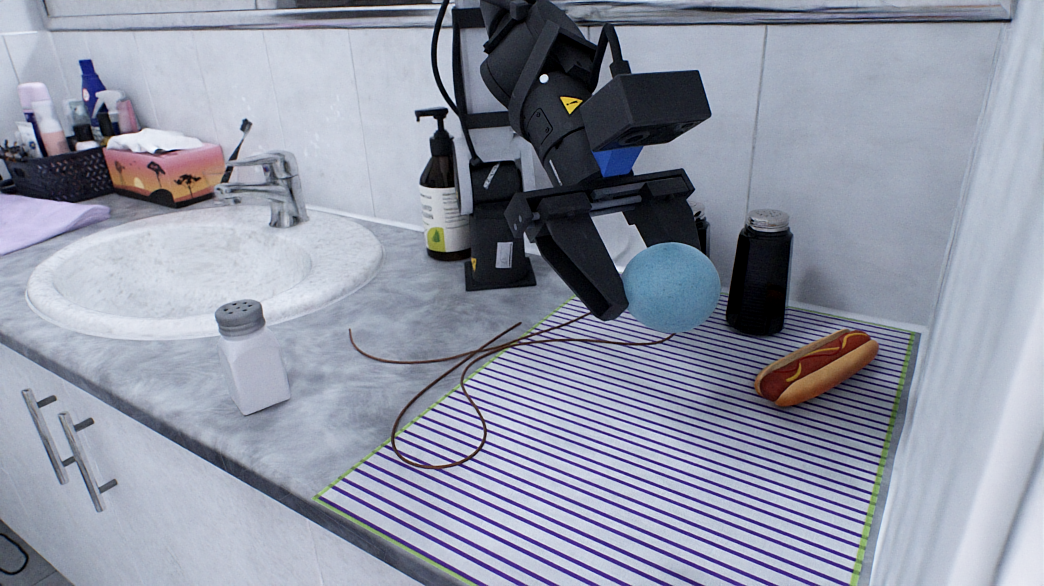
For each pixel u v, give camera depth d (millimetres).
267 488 537
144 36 1267
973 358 130
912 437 171
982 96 583
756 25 663
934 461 150
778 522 452
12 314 818
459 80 739
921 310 677
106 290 1016
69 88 1512
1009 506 122
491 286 820
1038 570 118
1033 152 112
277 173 1000
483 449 537
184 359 696
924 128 616
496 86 514
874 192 660
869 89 629
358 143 1048
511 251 810
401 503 485
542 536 450
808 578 409
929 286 664
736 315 686
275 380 602
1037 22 120
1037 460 117
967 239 144
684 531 448
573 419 569
